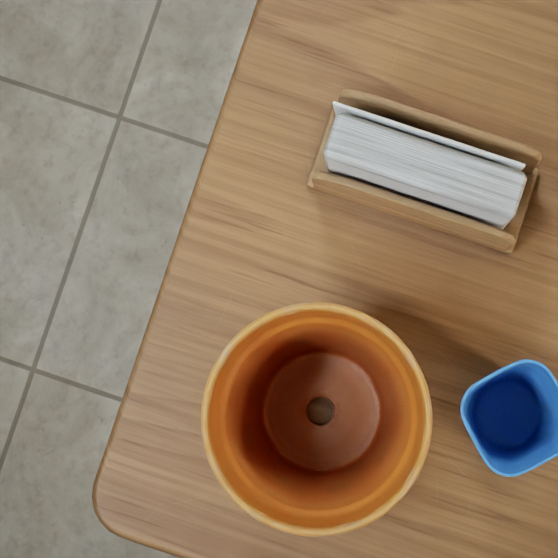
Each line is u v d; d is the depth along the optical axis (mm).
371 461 1093
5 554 1865
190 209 1146
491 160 1025
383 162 1009
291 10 1152
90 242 1889
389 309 1135
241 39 1901
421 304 1135
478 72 1146
